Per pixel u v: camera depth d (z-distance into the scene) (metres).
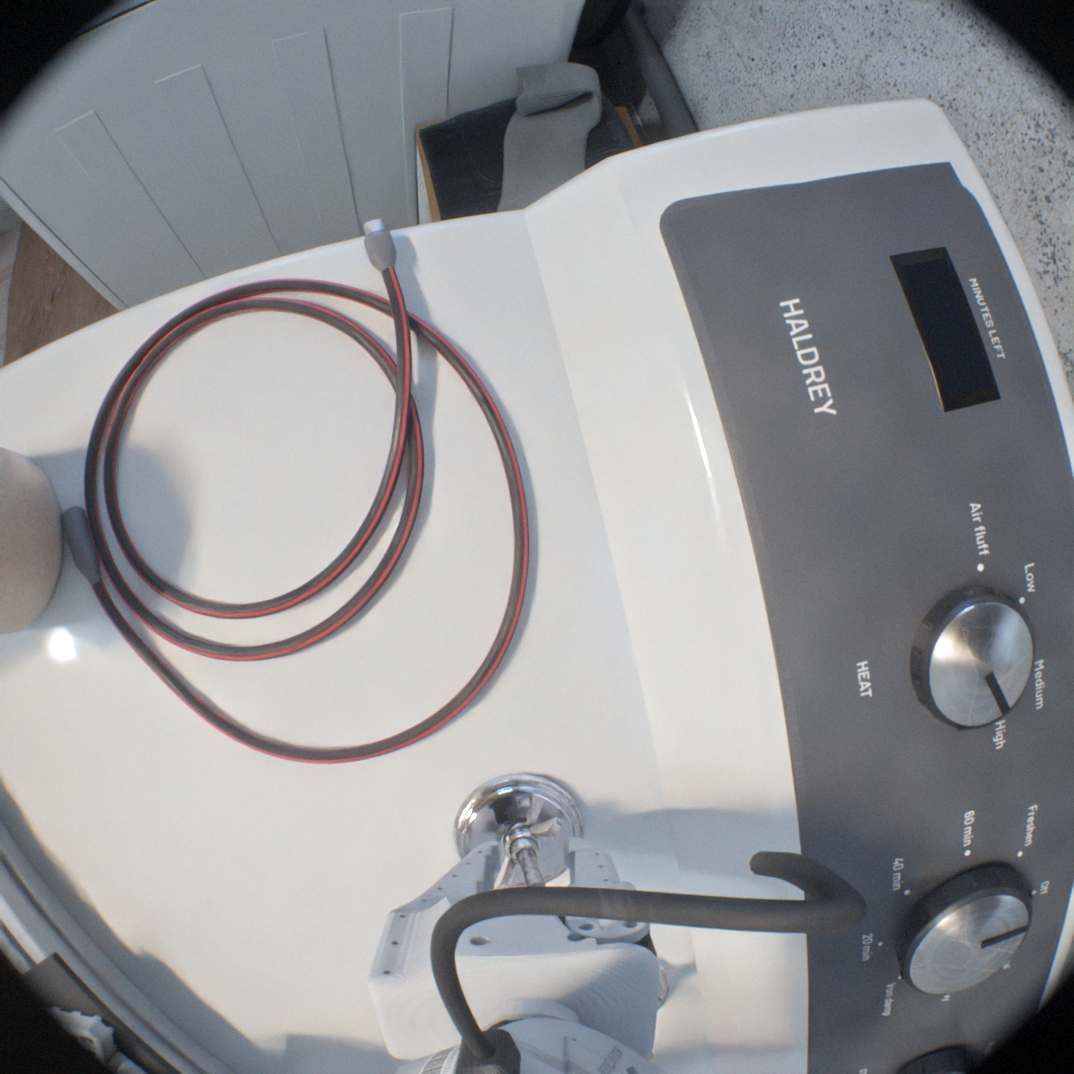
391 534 0.231
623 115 0.608
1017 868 0.168
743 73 0.466
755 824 0.212
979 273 0.171
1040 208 0.234
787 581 0.202
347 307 0.234
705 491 0.213
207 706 0.212
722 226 0.203
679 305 0.212
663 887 0.235
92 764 0.203
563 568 0.239
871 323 0.188
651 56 0.568
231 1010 0.200
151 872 0.202
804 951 0.201
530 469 0.240
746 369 0.204
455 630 0.232
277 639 0.221
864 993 0.189
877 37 0.287
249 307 0.224
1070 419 0.163
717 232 0.204
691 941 0.235
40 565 0.184
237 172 0.562
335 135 0.562
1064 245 0.228
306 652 0.223
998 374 0.172
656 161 0.211
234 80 0.414
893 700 0.190
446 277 0.241
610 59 0.728
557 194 0.236
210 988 0.199
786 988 0.203
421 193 0.639
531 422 0.241
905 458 0.187
